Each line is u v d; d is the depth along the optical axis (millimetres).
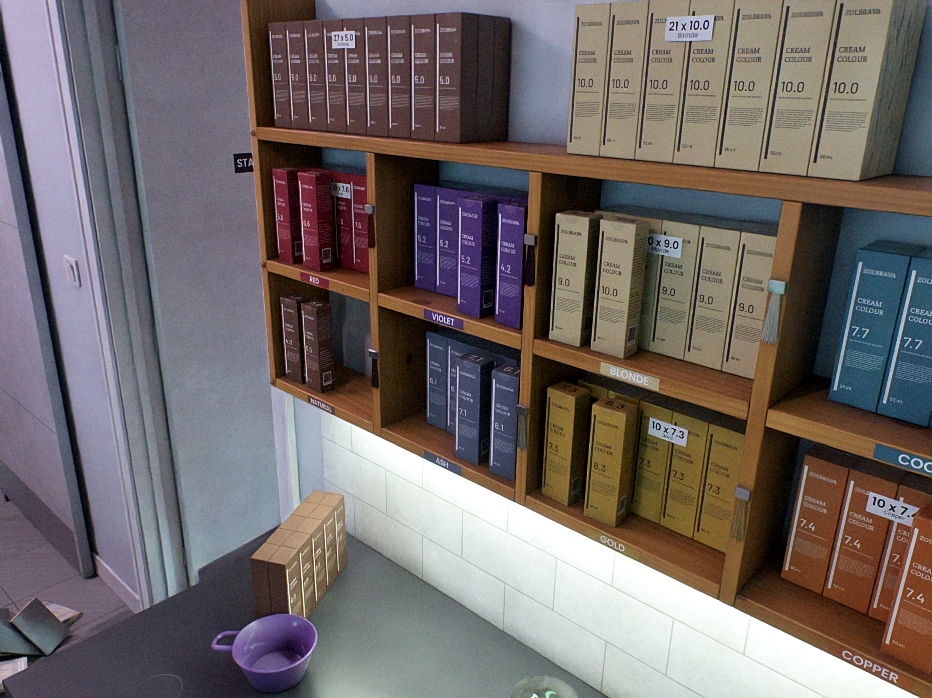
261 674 1105
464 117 945
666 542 886
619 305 830
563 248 859
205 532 2547
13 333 2661
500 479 1019
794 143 670
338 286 1151
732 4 679
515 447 994
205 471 2490
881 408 711
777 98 671
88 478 2674
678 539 892
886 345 694
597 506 920
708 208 850
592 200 930
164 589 2526
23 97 2219
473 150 900
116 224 2102
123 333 2205
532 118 986
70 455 2649
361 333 1353
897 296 678
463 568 1313
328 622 1293
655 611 1043
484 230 941
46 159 2212
